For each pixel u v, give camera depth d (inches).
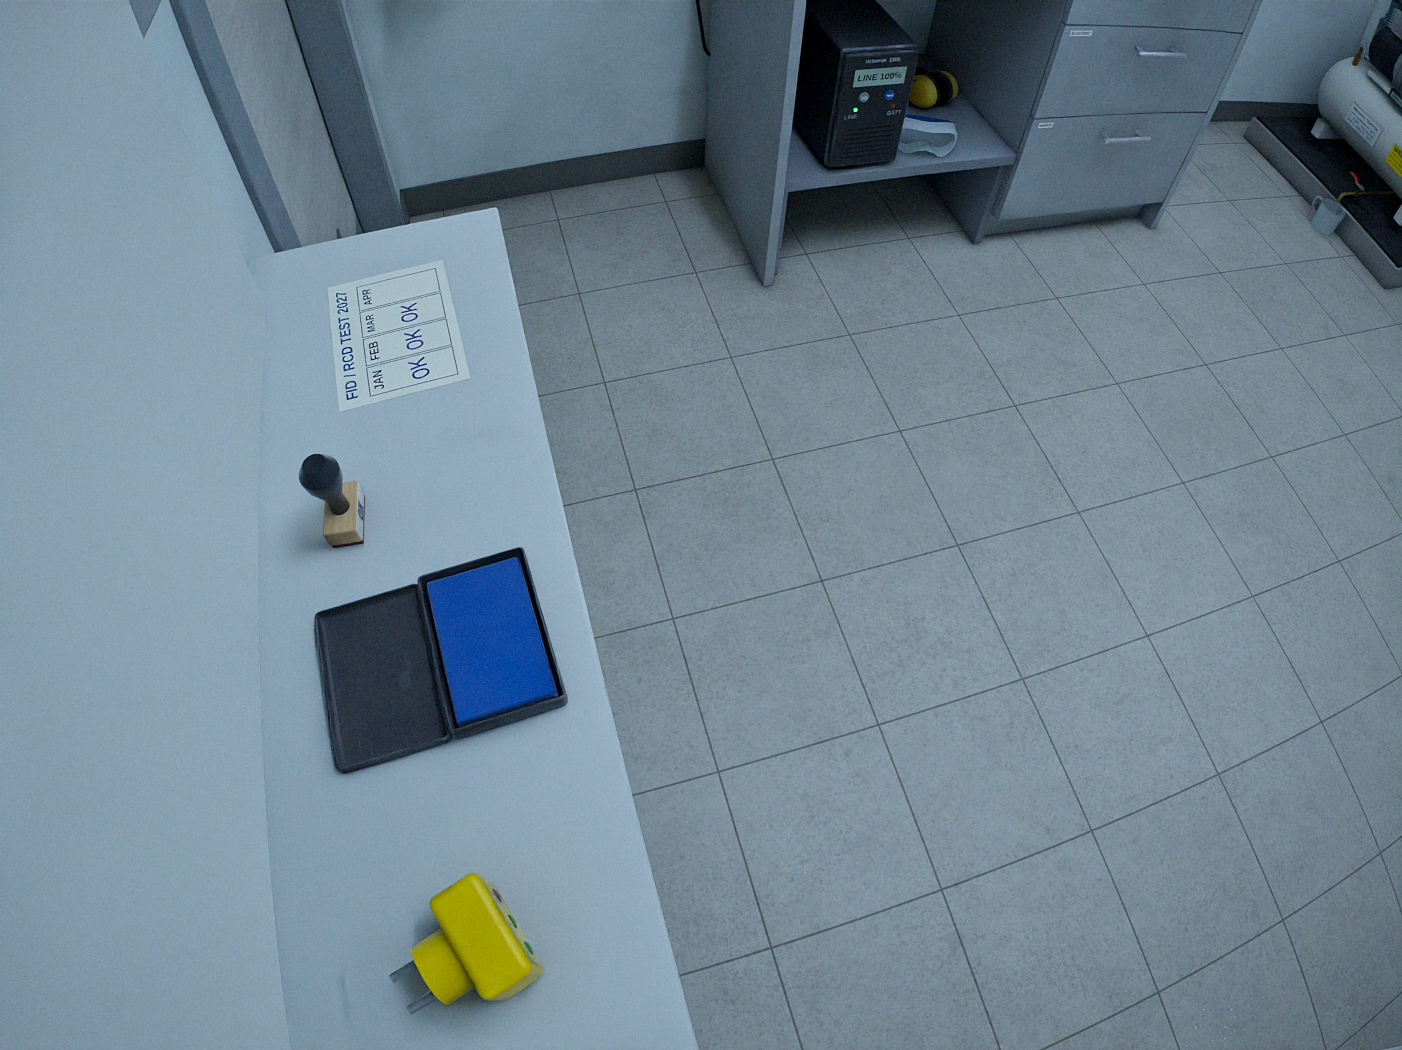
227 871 8.16
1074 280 82.12
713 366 74.05
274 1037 7.88
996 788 54.18
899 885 50.73
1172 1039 44.69
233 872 8.30
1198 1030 44.84
